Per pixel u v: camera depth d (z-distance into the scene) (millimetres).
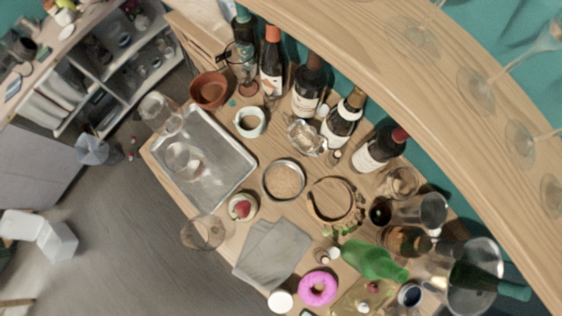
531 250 151
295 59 645
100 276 1342
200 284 1369
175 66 1711
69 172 1349
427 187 560
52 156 1124
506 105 191
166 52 1628
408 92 189
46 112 880
